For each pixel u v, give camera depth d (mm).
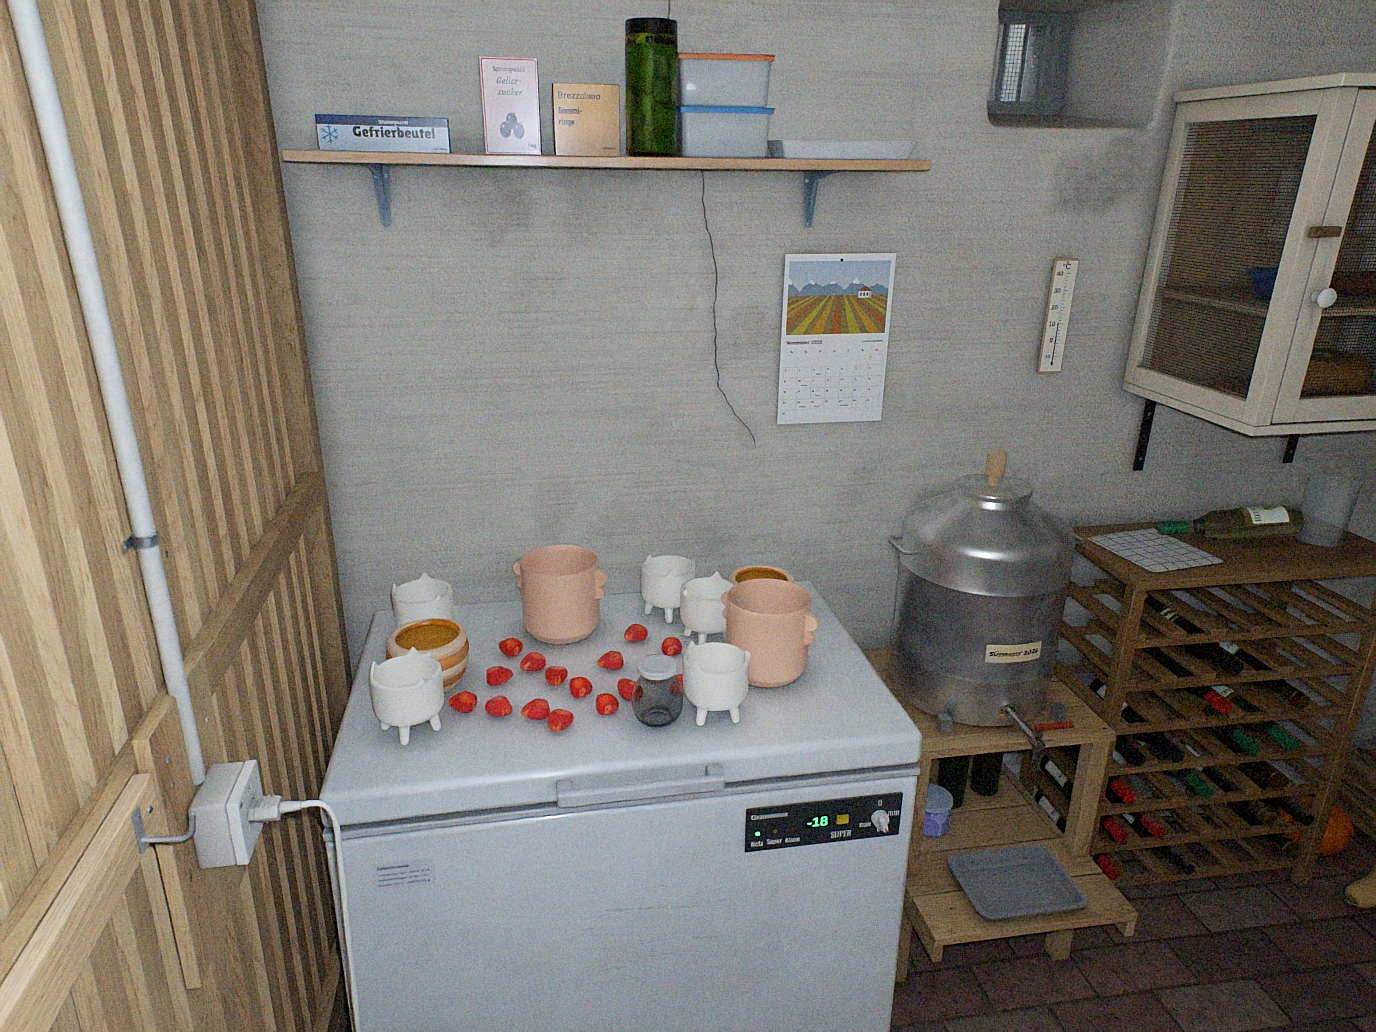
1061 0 2003
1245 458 2293
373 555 1973
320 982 1769
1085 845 2061
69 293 919
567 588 1725
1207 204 2018
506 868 1465
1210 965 2174
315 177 1701
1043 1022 2021
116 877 851
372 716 1549
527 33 1678
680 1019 1647
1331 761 2289
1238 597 2250
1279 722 2630
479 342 1857
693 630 1758
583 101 1606
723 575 2141
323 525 1862
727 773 1474
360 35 1633
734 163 1607
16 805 781
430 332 1830
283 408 1702
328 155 1490
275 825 1534
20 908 770
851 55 1795
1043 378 2112
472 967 1521
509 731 1511
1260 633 2097
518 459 1956
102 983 917
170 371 1184
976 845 2091
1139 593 1993
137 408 1060
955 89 1853
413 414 1878
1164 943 2232
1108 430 2197
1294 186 1814
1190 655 2186
